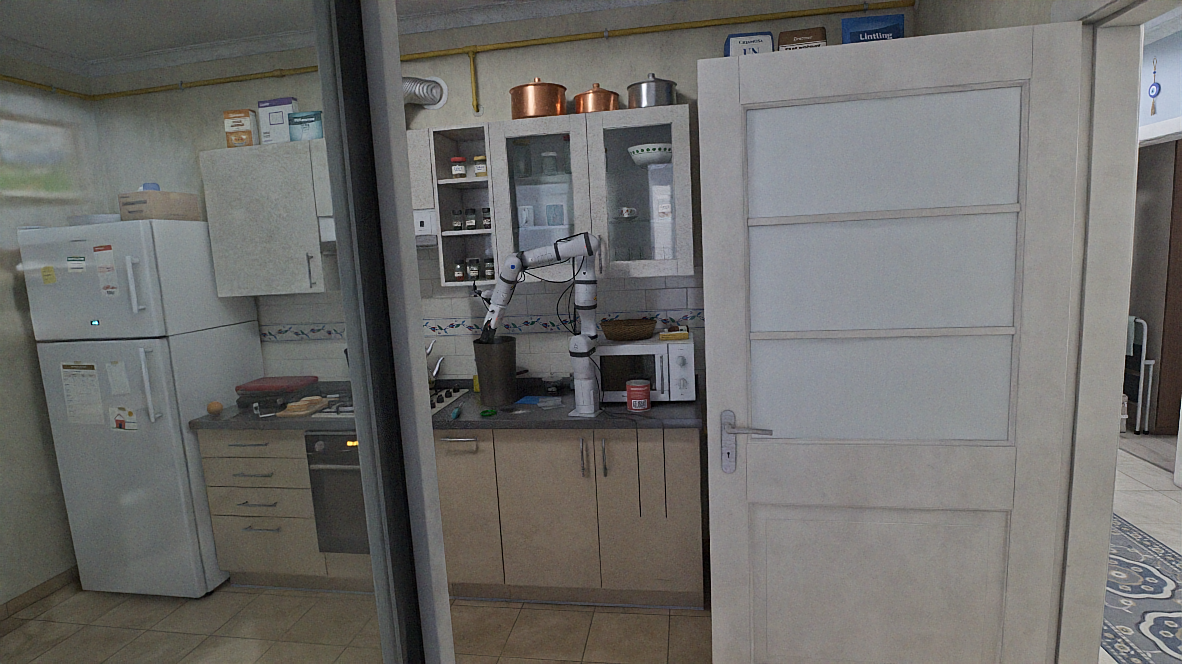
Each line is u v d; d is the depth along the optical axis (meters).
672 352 2.651
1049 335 1.629
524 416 2.614
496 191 2.728
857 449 1.782
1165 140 3.744
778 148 1.723
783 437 1.840
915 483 1.761
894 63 1.614
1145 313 4.506
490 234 3.023
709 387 1.848
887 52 1.613
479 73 2.991
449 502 2.715
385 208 0.585
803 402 1.812
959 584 1.779
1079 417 1.677
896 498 1.779
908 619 1.826
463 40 2.980
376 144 0.577
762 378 1.827
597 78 2.905
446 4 2.848
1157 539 2.986
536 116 2.688
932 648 1.824
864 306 1.736
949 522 1.763
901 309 1.716
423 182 2.777
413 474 0.621
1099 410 1.665
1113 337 1.633
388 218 0.585
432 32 2.998
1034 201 1.590
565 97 2.783
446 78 3.021
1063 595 1.756
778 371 1.814
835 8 2.648
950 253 1.668
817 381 1.795
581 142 2.637
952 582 1.783
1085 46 1.556
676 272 2.653
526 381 3.167
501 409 2.752
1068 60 1.526
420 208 2.797
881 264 1.710
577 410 2.590
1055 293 1.612
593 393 2.562
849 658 1.883
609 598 2.729
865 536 1.818
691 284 2.976
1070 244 1.587
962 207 1.635
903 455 1.757
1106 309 1.626
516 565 2.707
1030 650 1.760
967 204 1.641
